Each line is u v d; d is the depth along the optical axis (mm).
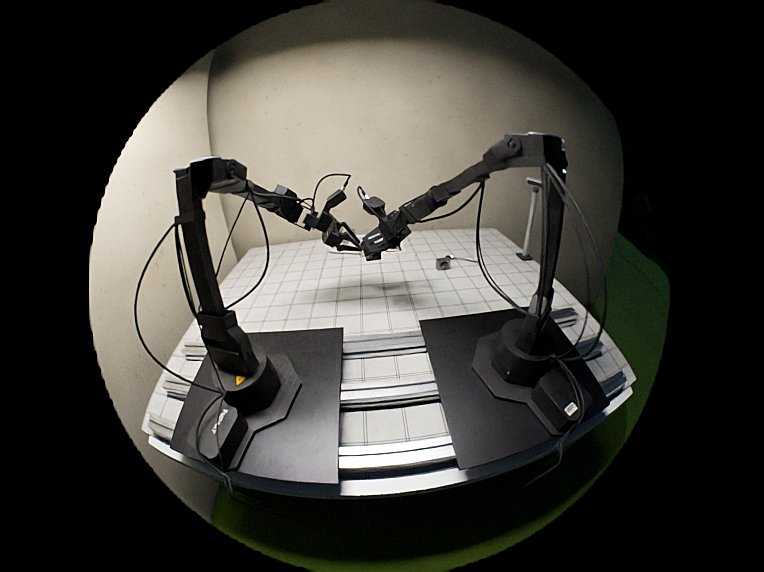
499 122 1017
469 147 1098
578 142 1038
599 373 435
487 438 343
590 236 197
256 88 827
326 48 758
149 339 621
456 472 337
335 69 836
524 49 692
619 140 930
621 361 437
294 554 514
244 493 658
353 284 871
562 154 241
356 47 772
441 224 1328
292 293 845
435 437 401
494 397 408
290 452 342
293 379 470
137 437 385
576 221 1358
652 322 1385
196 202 276
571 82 758
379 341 575
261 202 474
